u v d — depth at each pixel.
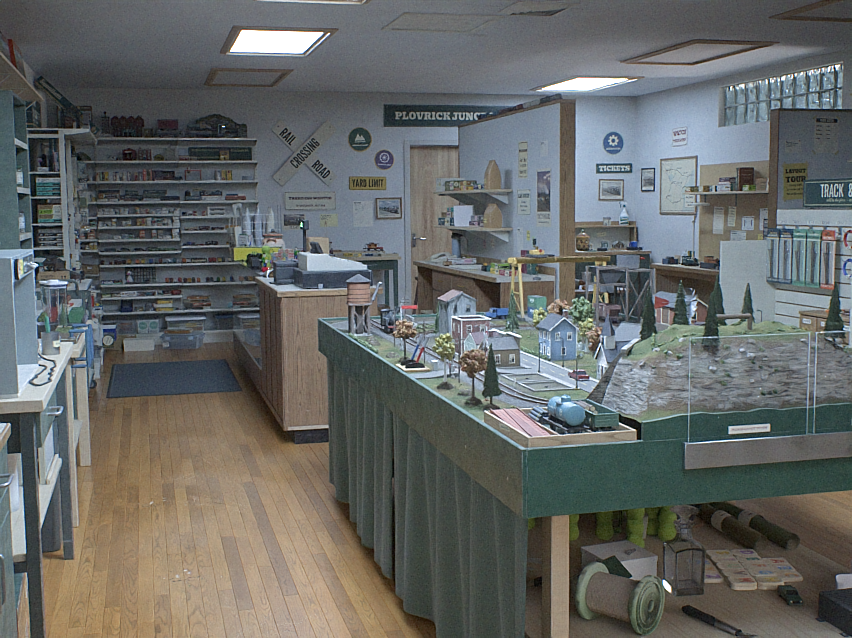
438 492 3.279
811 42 8.460
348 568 4.266
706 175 11.079
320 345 5.303
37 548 3.138
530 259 5.244
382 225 12.063
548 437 2.512
